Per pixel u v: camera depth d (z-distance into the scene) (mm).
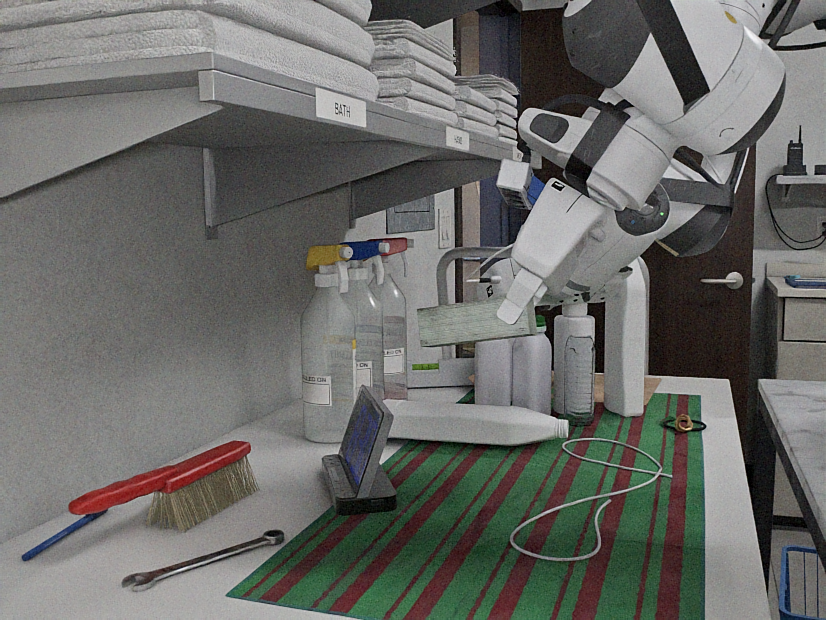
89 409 1011
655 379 1613
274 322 1459
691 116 610
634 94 616
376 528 888
